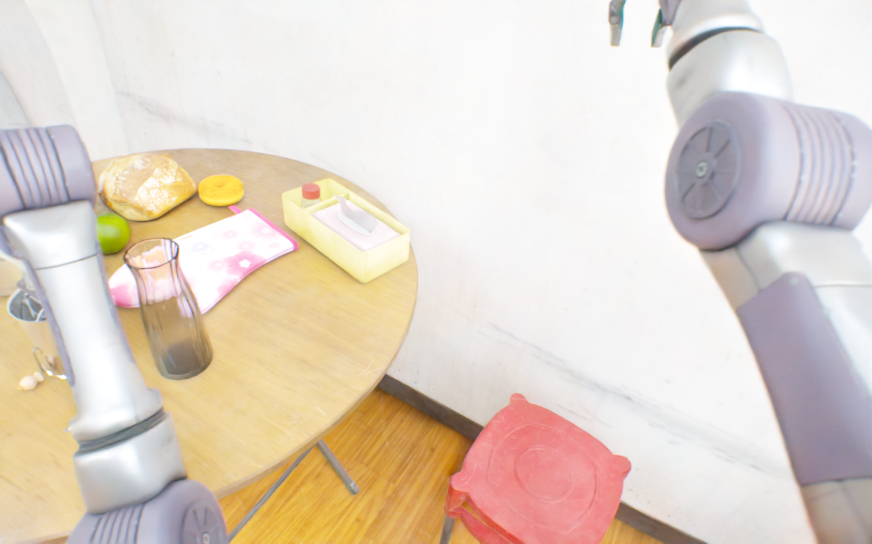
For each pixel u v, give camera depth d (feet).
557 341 3.911
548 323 3.864
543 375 4.178
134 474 1.163
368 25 3.340
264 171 4.015
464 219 3.757
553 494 3.136
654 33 1.954
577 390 4.071
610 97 2.808
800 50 2.250
